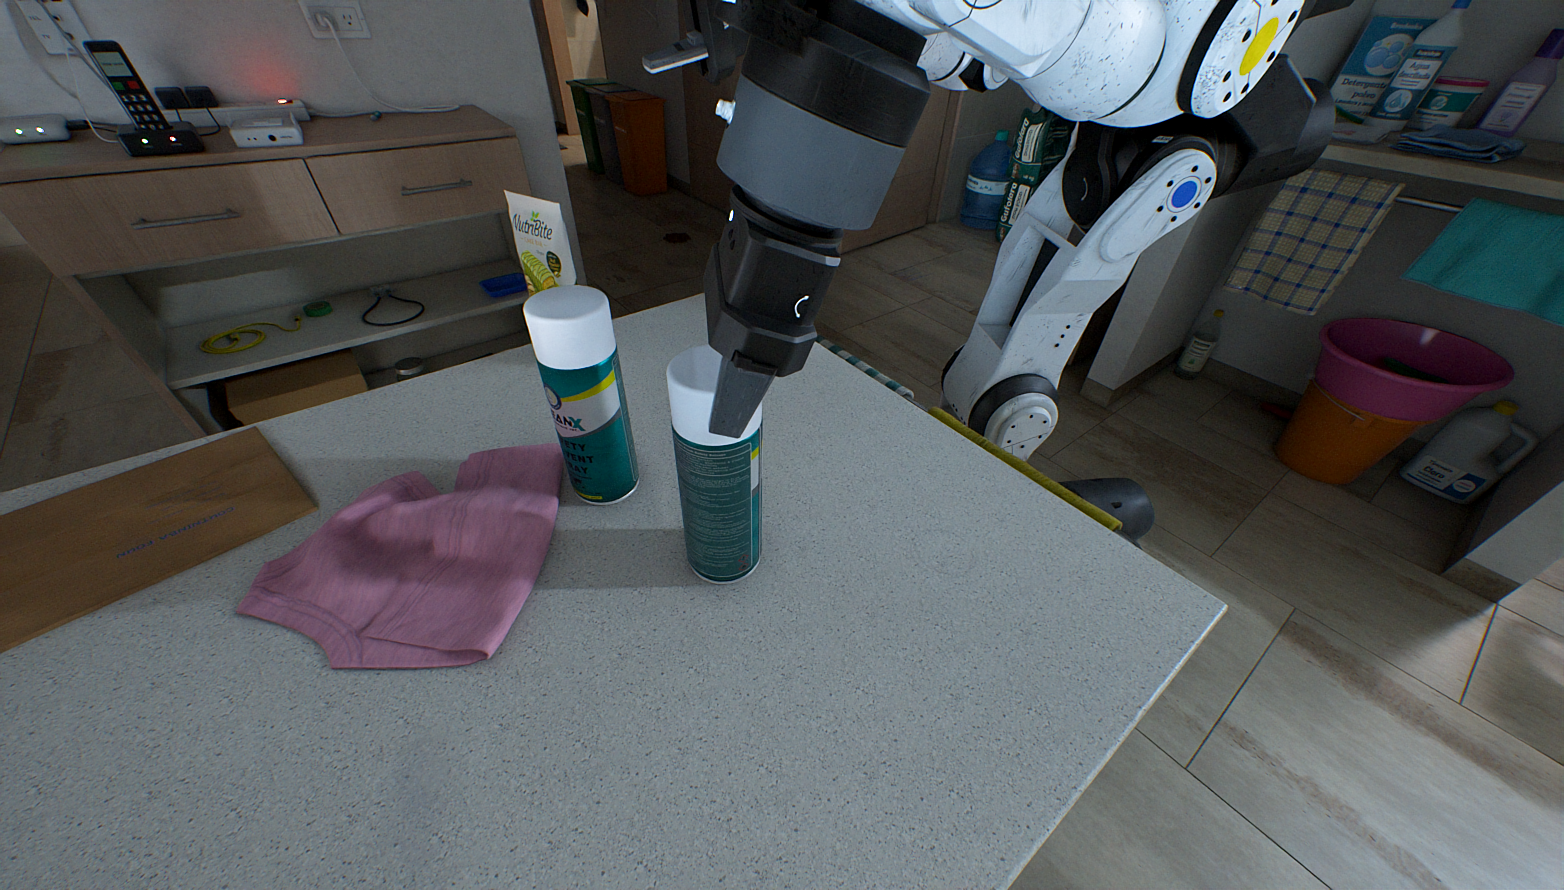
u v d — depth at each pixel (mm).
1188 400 2067
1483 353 1553
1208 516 1623
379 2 1433
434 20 1509
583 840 330
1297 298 1495
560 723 379
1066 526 530
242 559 470
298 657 408
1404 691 1245
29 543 472
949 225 3375
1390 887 977
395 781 350
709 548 438
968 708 396
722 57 572
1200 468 1781
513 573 451
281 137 1227
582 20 4471
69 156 1113
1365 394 1550
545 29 4274
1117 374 1932
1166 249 1676
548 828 334
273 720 375
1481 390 1421
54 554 464
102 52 1056
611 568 476
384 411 624
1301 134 682
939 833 339
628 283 2628
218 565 465
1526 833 1049
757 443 393
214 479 532
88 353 2040
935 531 520
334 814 336
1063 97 348
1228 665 1272
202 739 366
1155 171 666
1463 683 1265
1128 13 315
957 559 496
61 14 1163
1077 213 766
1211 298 2080
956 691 406
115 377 1939
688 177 3534
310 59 1412
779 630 438
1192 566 1483
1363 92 1551
